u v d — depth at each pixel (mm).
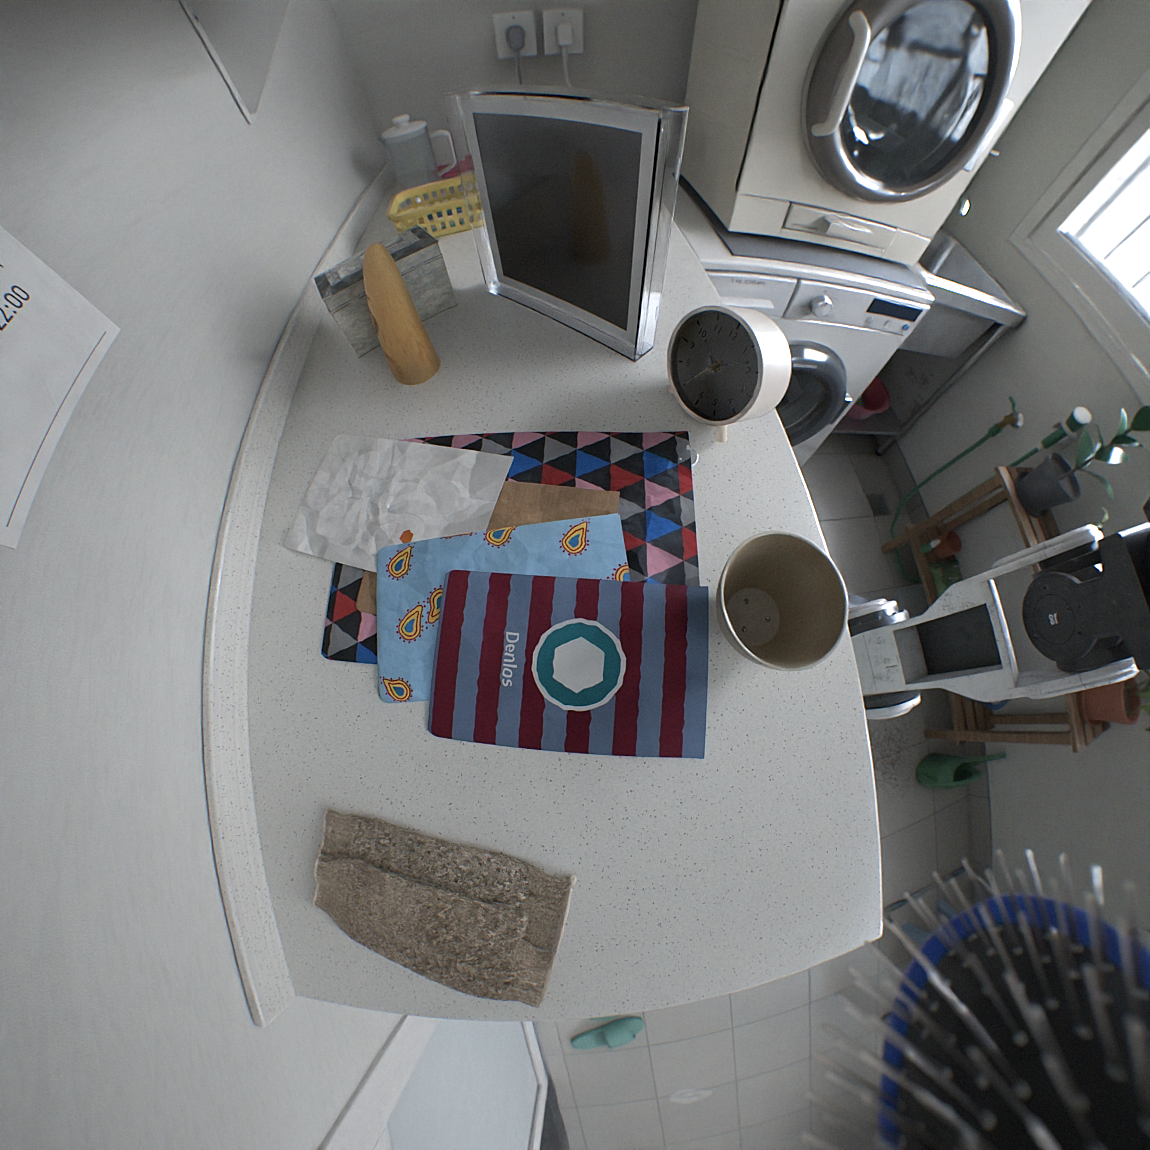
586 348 399
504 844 266
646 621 313
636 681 300
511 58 414
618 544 330
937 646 451
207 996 139
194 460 253
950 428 1043
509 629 308
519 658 303
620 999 226
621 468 353
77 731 126
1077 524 635
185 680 229
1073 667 249
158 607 211
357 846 255
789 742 288
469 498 341
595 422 369
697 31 336
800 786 278
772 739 289
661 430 367
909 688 457
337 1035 232
